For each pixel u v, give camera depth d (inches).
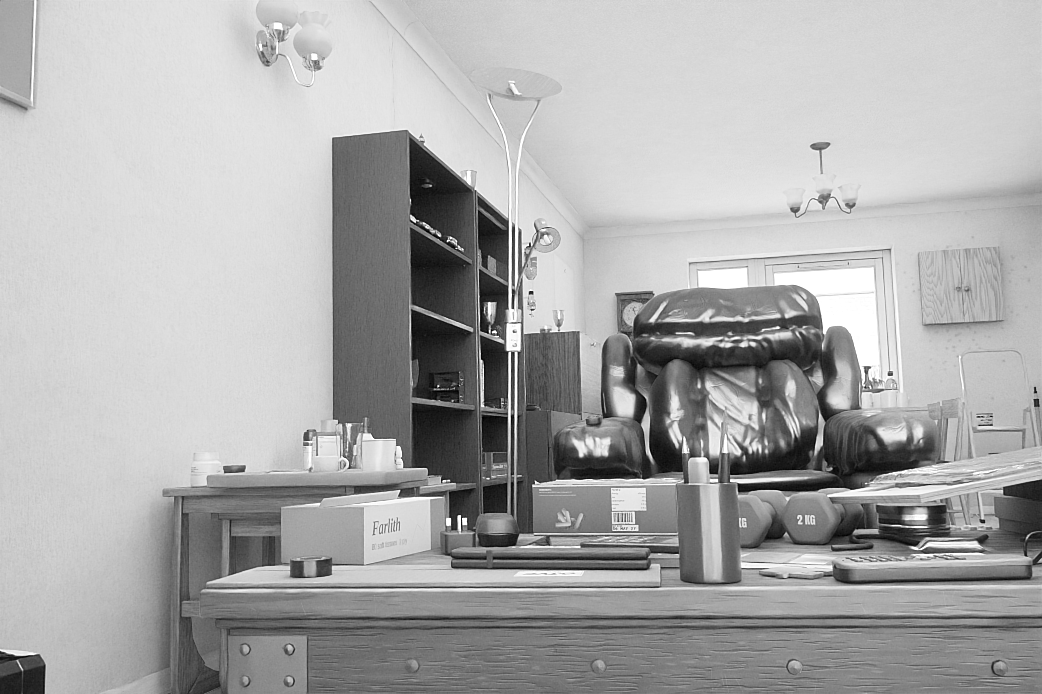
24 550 75.18
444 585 38.60
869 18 166.81
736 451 130.84
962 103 210.13
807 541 51.80
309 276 125.24
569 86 195.04
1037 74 194.32
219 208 104.97
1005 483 46.38
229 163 107.42
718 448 131.45
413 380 142.83
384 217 130.88
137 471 89.13
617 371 144.42
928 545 44.85
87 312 83.55
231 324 106.20
